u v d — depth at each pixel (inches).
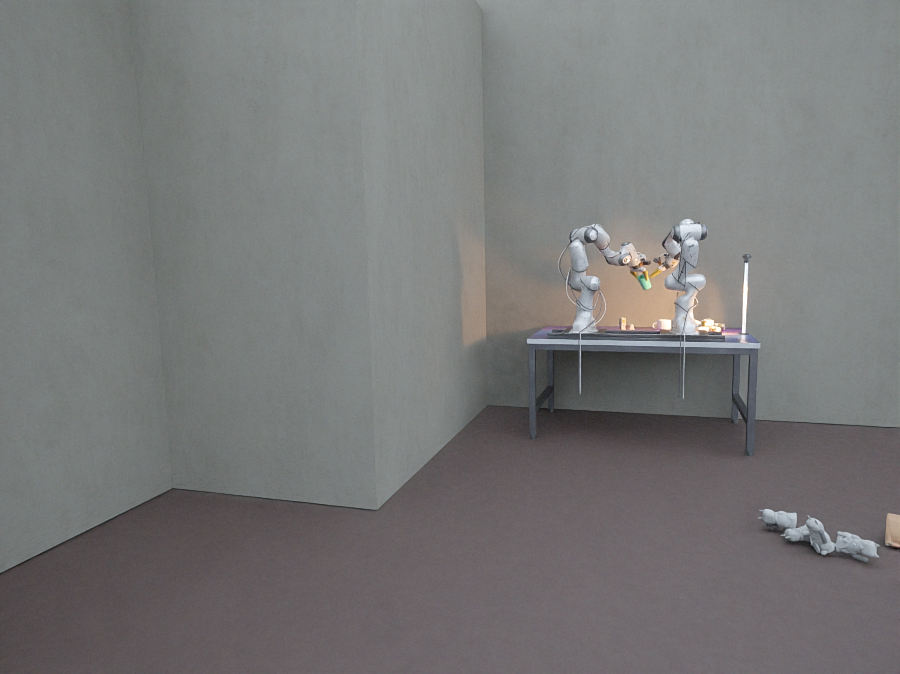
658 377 192.41
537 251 198.91
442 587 94.74
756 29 172.32
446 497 130.46
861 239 171.12
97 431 120.22
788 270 177.49
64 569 104.29
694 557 102.57
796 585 93.67
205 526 119.33
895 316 171.08
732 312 183.44
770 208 176.84
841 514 118.53
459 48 172.69
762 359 182.63
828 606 88.15
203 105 123.97
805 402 180.66
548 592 92.68
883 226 169.20
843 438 166.28
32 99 107.05
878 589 92.45
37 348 108.30
